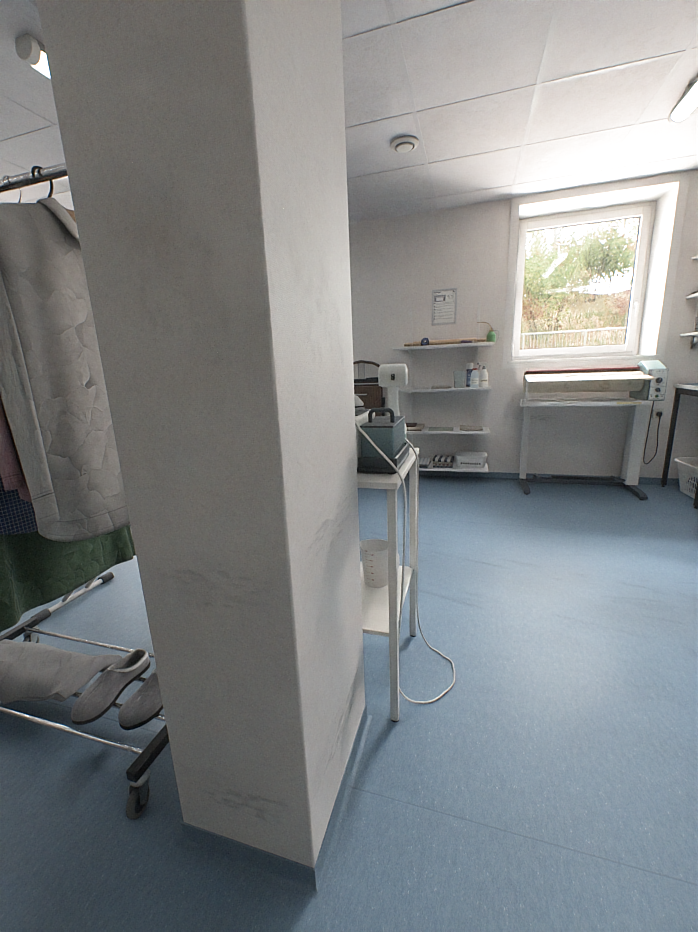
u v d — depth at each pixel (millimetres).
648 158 2740
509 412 3711
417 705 1342
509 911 831
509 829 976
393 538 1130
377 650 1609
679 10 1565
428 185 3010
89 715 1165
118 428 735
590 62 1822
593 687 1384
